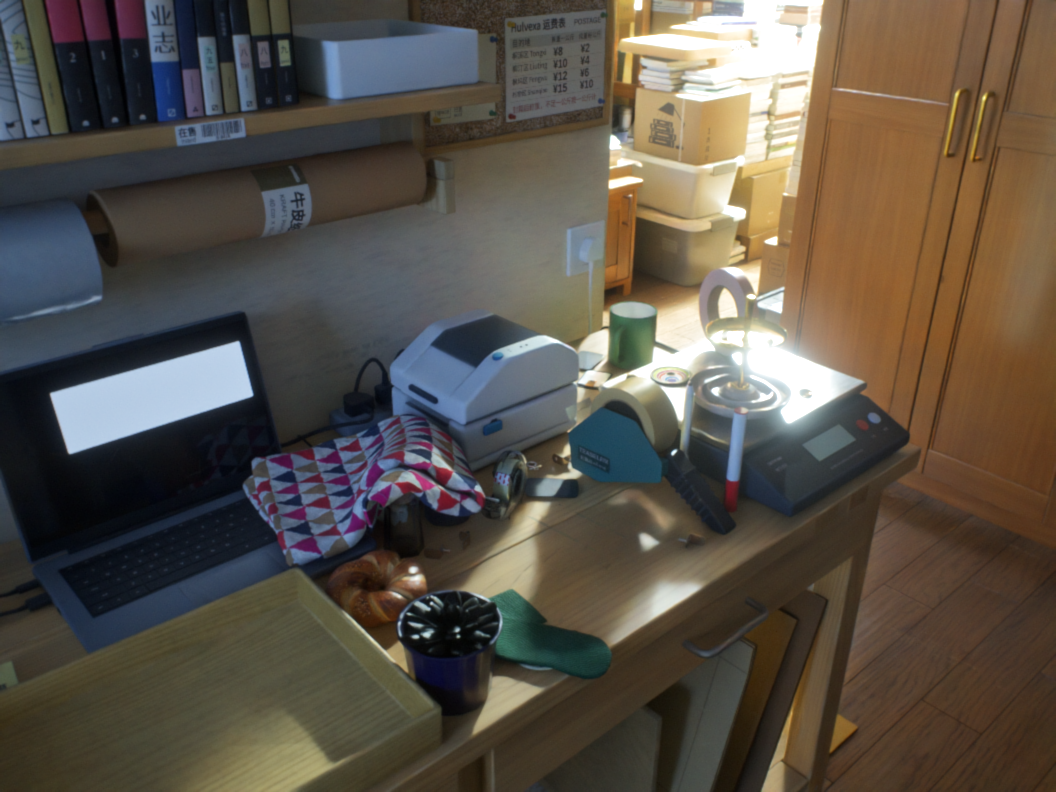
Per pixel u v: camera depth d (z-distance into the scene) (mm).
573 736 1025
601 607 1038
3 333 1093
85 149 858
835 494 1247
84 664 898
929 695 2006
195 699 903
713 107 3950
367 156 1193
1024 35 2133
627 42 4212
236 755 843
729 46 4114
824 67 2506
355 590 1018
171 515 1168
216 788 811
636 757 1381
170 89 912
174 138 908
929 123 2344
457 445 1237
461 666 860
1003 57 2173
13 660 958
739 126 4107
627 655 1008
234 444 1217
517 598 1045
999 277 2333
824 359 2781
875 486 1295
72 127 866
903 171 2437
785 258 4037
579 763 1503
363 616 993
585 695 1013
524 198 1557
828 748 1615
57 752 845
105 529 1124
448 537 1154
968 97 2256
